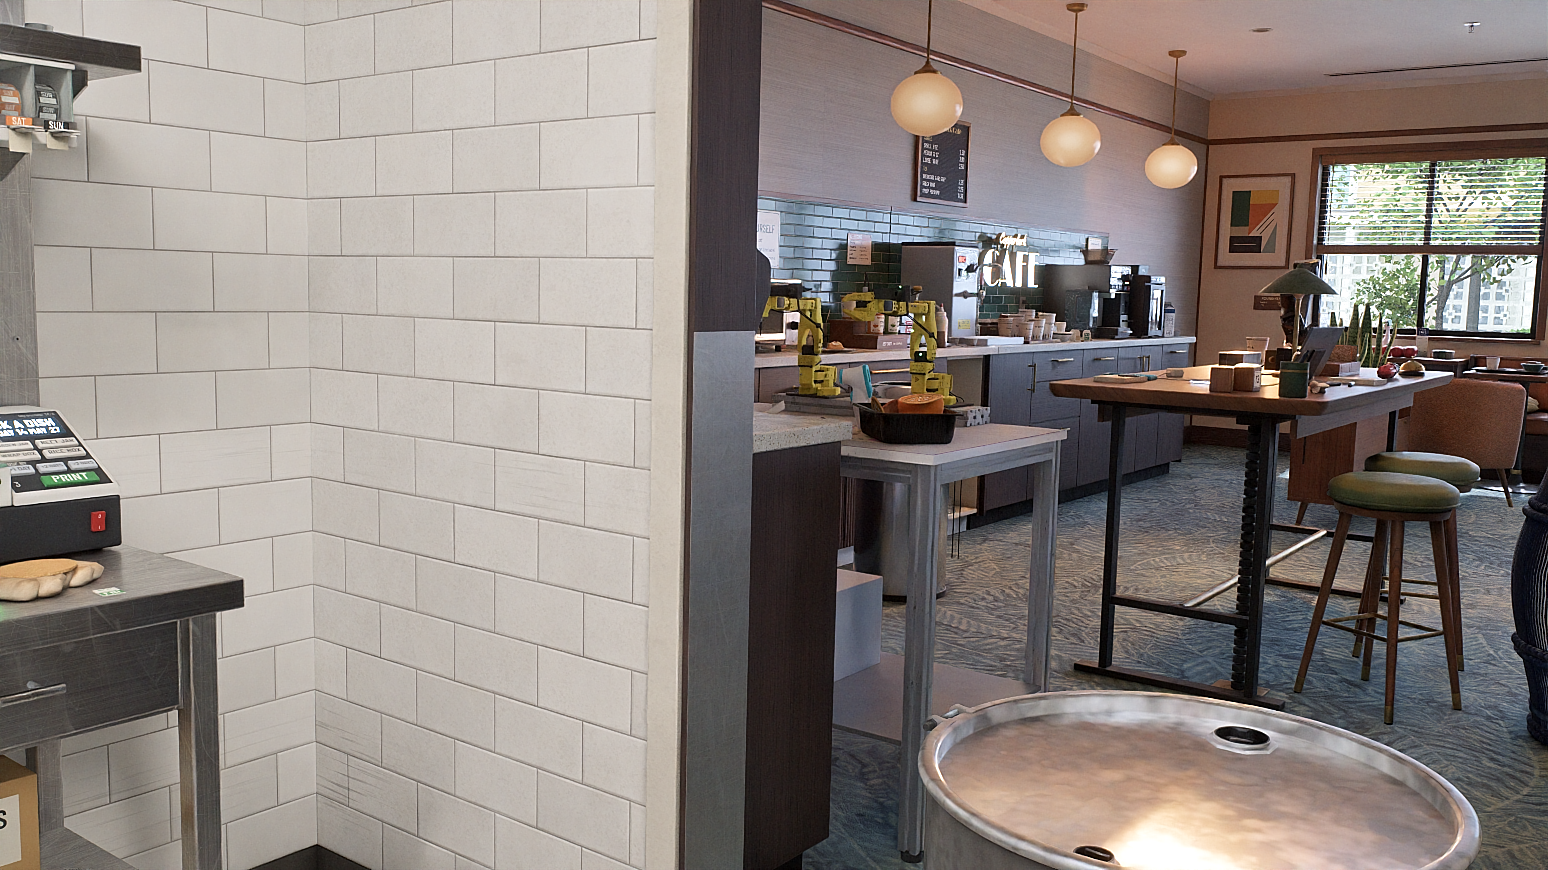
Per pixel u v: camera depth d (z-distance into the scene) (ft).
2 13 6.085
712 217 5.781
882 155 20.801
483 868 6.951
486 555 6.742
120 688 5.066
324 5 7.232
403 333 7.023
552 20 6.155
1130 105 28.809
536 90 6.257
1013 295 24.913
